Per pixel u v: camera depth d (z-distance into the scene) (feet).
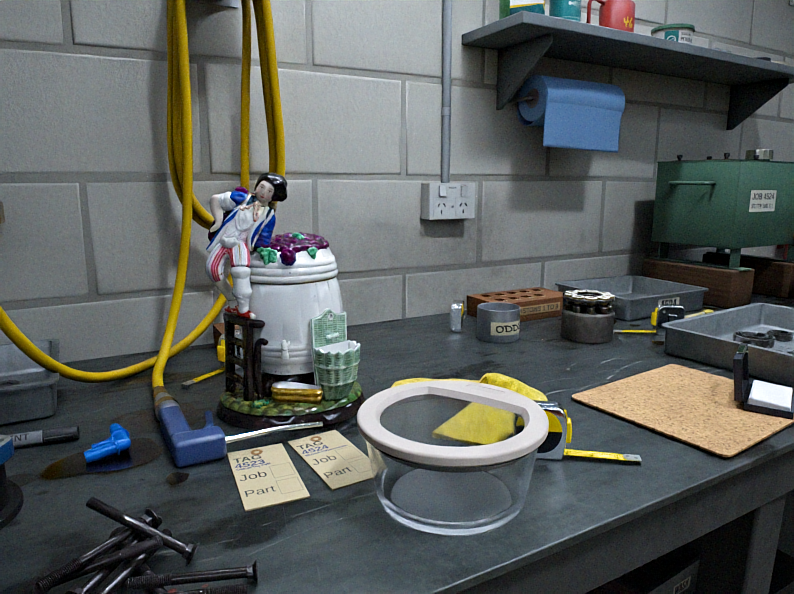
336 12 3.451
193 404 2.452
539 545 1.485
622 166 4.877
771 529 2.229
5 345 2.766
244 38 3.086
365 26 3.555
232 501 1.697
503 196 4.319
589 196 4.752
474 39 3.776
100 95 2.935
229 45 3.194
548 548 1.483
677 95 5.061
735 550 2.242
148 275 3.210
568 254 4.758
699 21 5.031
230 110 3.259
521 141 4.305
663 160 5.124
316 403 2.226
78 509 1.645
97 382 2.612
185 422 2.035
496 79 4.094
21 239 2.880
